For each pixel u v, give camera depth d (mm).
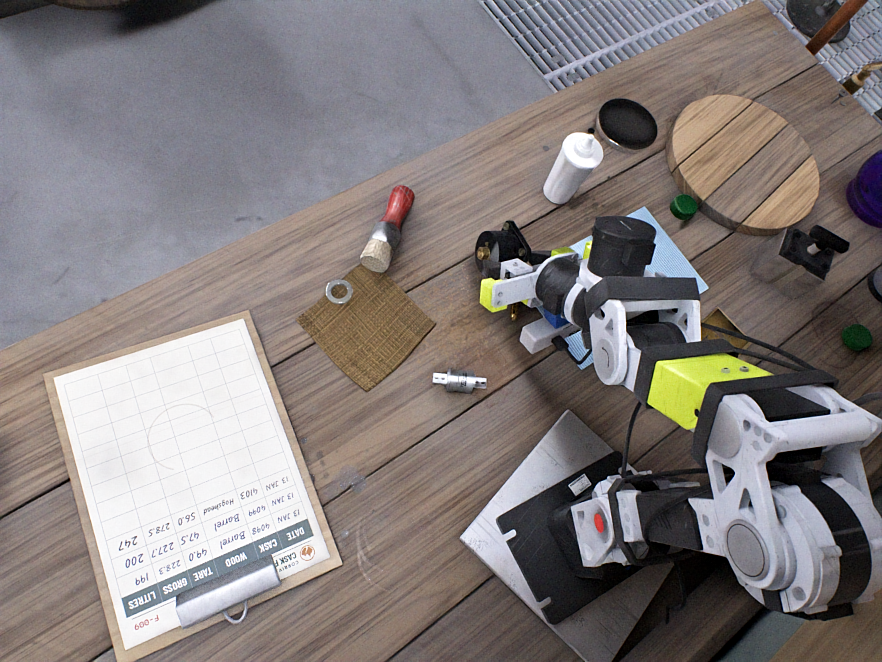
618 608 654
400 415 697
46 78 1758
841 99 1036
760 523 349
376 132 1907
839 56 2469
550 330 651
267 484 638
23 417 622
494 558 649
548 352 761
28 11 1828
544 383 744
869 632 448
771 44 1053
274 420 663
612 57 2242
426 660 612
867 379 837
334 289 735
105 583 580
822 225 924
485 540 654
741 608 589
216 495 625
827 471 383
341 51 1996
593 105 924
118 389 644
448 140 1948
